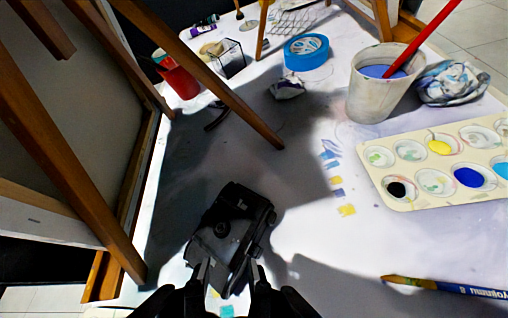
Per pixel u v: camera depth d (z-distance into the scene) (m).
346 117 0.350
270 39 0.601
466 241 0.211
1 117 0.127
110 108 0.278
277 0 0.763
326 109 0.375
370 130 0.321
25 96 0.133
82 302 0.222
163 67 0.487
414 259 0.215
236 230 0.241
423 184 0.251
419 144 0.273
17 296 1.175
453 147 0.263
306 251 0.251
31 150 0.143
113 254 0.233
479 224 0.215
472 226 0.216
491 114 0.265
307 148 0.338
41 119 0.143
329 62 0.452
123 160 0.303
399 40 0.338
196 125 0.470
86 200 0.182
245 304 0.239
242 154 0.375
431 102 0.313
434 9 1.505
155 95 0.381
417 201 0.234
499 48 1.131
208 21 0.818
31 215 0.145
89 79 0.239
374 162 0.286
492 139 0.251
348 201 0.270
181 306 0.125
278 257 0.257
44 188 0.172
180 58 0.183
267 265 0.255
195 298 0.114
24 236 0.146
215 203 0.272
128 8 0.145
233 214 0.255
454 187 0.232
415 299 0.198
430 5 1.547
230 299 0.246
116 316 0.264
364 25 0.492
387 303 0.202
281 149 0.346
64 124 0.197
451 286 0.190
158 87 2.193
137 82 0.326
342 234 0.249
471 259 0.202
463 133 0.269
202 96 0.535
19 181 0.152
